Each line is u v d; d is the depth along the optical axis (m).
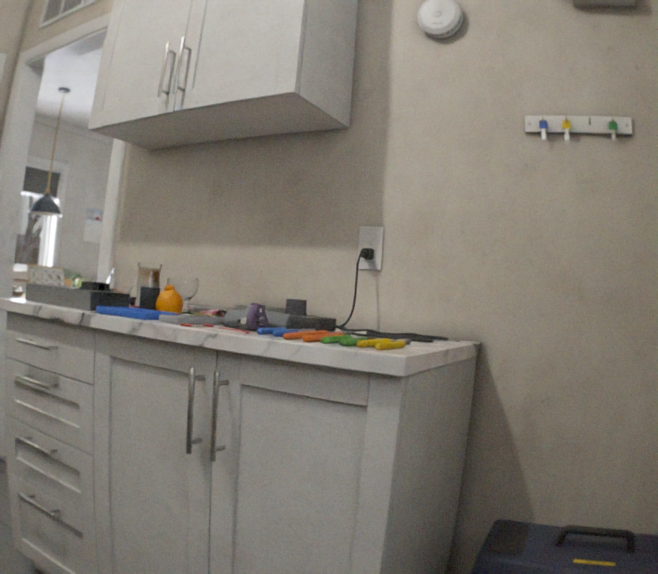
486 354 1.332
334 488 0.934
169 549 1.118
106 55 1.664
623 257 1.176
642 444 1.122
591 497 1.172
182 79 1.473
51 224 5.941
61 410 1.317
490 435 1.312
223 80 1.410
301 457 0.969
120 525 1.198
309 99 1.347
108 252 1.989
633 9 1.154
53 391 1.323
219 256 1.746
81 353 1.266
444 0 1.377
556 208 1.262
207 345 1.040
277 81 1.313
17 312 1.384
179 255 1.830
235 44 1.400
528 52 1.301
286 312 1.337
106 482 1.211
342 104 1.504
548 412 1.246
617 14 1.177
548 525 1.119
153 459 1.146
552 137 1.270
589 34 1.218
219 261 1.745
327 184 1.572
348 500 0.920
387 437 0.884
